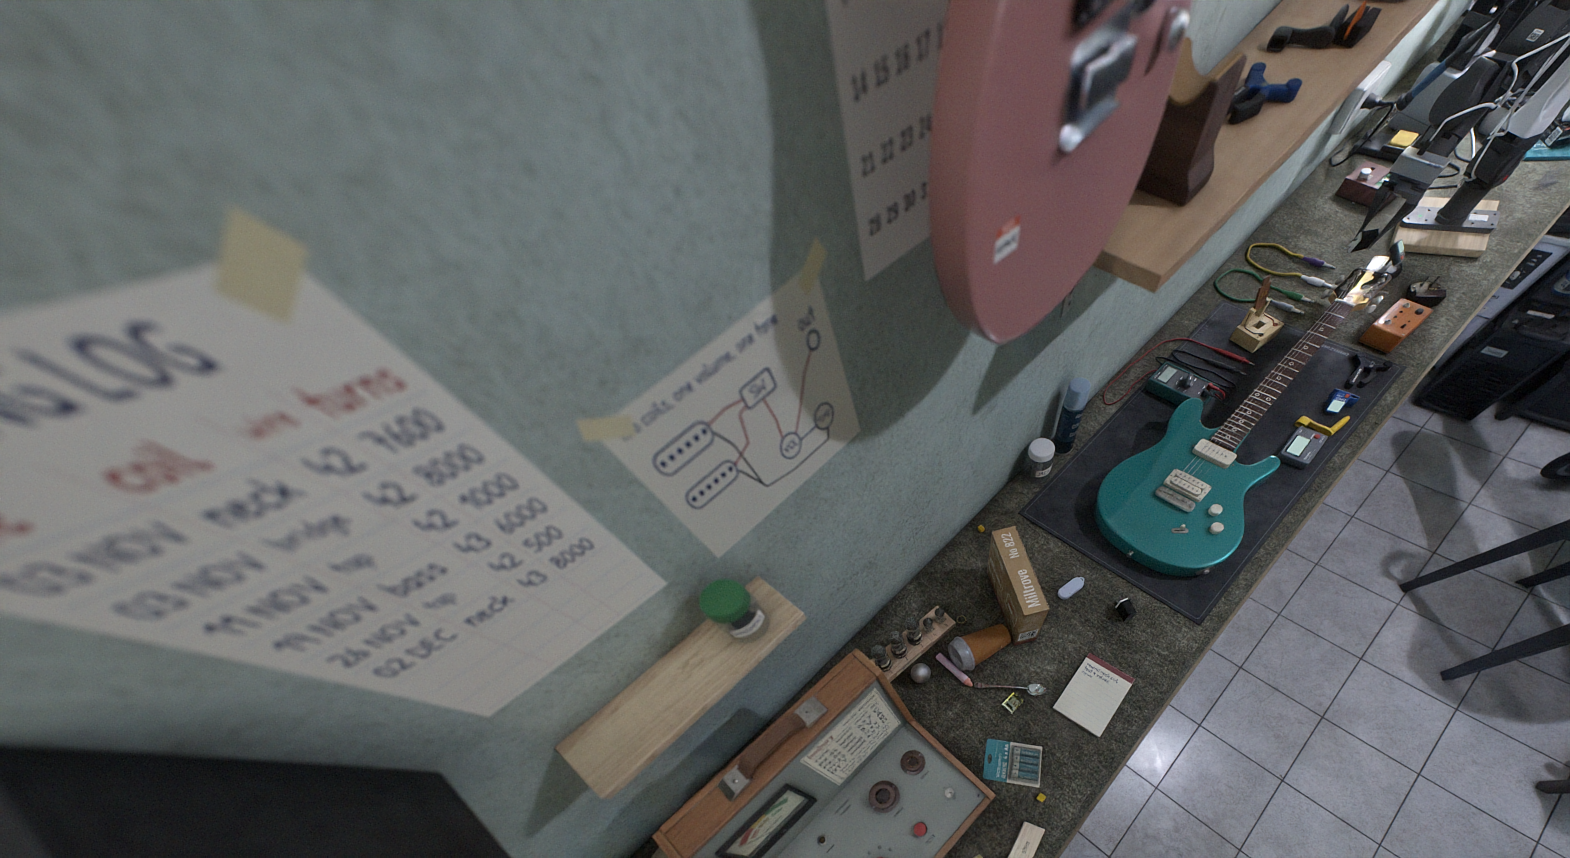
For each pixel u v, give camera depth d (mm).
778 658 812
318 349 273
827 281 458
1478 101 1062
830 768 713
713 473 485
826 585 785
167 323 246
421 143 262
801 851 754
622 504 435
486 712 465
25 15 206
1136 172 521
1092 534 1063
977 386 770
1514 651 1563
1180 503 1002
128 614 290
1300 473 1104
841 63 373
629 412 393
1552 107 1170
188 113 227
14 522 255
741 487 523
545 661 475
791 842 760
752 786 602
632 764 544
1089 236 522
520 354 327
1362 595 1869
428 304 289
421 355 298
